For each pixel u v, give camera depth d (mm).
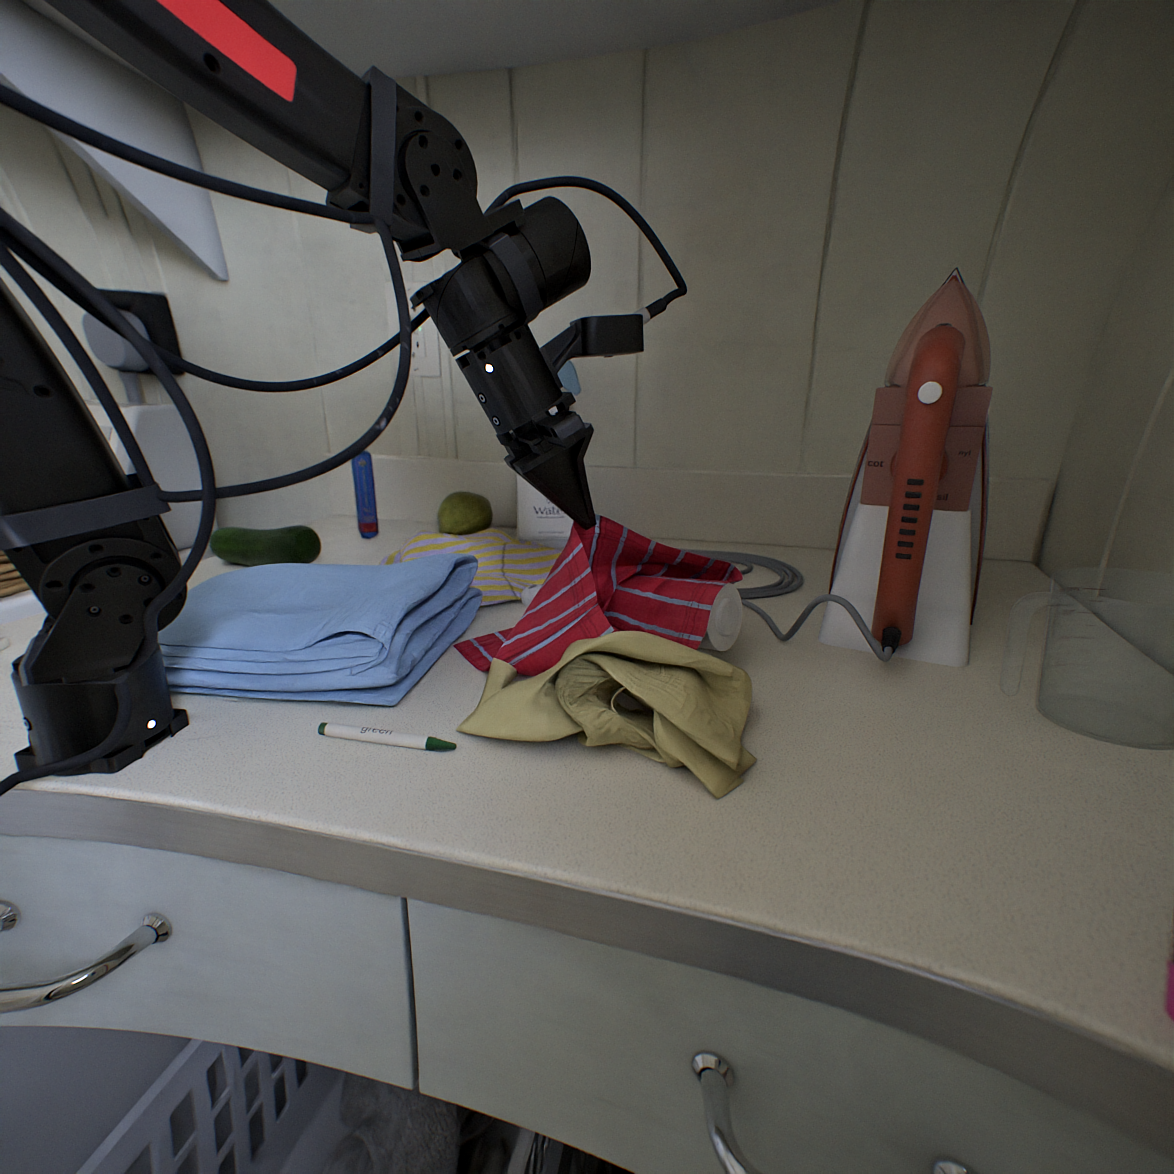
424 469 954
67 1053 731
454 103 815
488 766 403
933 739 431
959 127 698
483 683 503
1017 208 703
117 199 976
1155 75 668
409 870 347
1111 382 676
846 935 291
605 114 774
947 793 381
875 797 376
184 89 379
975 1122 326
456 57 770
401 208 412
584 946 365
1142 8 663
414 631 528
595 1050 385
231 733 443
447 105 818
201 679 480
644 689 406
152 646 398
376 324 924
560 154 798
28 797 405
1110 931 305
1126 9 664
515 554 719
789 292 773
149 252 987
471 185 430
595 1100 395
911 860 332
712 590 499
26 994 427
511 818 359
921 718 455
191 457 843
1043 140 688
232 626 506
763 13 699
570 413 481
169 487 818
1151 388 613
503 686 458
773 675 513
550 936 370
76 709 394
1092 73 673
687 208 777
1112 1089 273
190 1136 893
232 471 1064
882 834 349
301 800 377
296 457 1024
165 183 880
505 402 476
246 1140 917
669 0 665
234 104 370
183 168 347
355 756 416
